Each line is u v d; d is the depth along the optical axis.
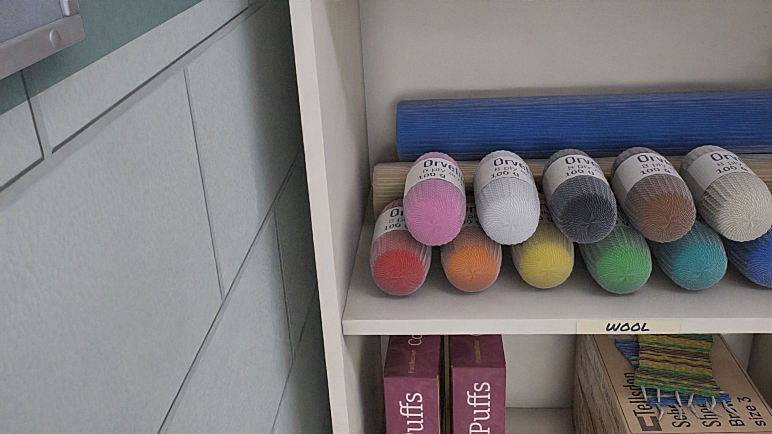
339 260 0.760
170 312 0.492
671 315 0.744
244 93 0.682
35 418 0.330
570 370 1.200
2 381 0.306
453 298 0.794
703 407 0.887
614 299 0.776
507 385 1.221
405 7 0.976
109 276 0.404
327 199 0.696
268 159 0.769
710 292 0.779
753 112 0.890
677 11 0.955
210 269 0.576
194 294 0.539
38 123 0.336
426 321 0.760
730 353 0.979
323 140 0.674
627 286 0.760
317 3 0.654
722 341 1.004
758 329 0.737
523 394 1.227
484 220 0.752
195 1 0.552
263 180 0.747
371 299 0.801
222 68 0.616
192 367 0.532
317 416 1.026
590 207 0.732
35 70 0.335
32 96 0.332
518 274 0.833
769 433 0.842
